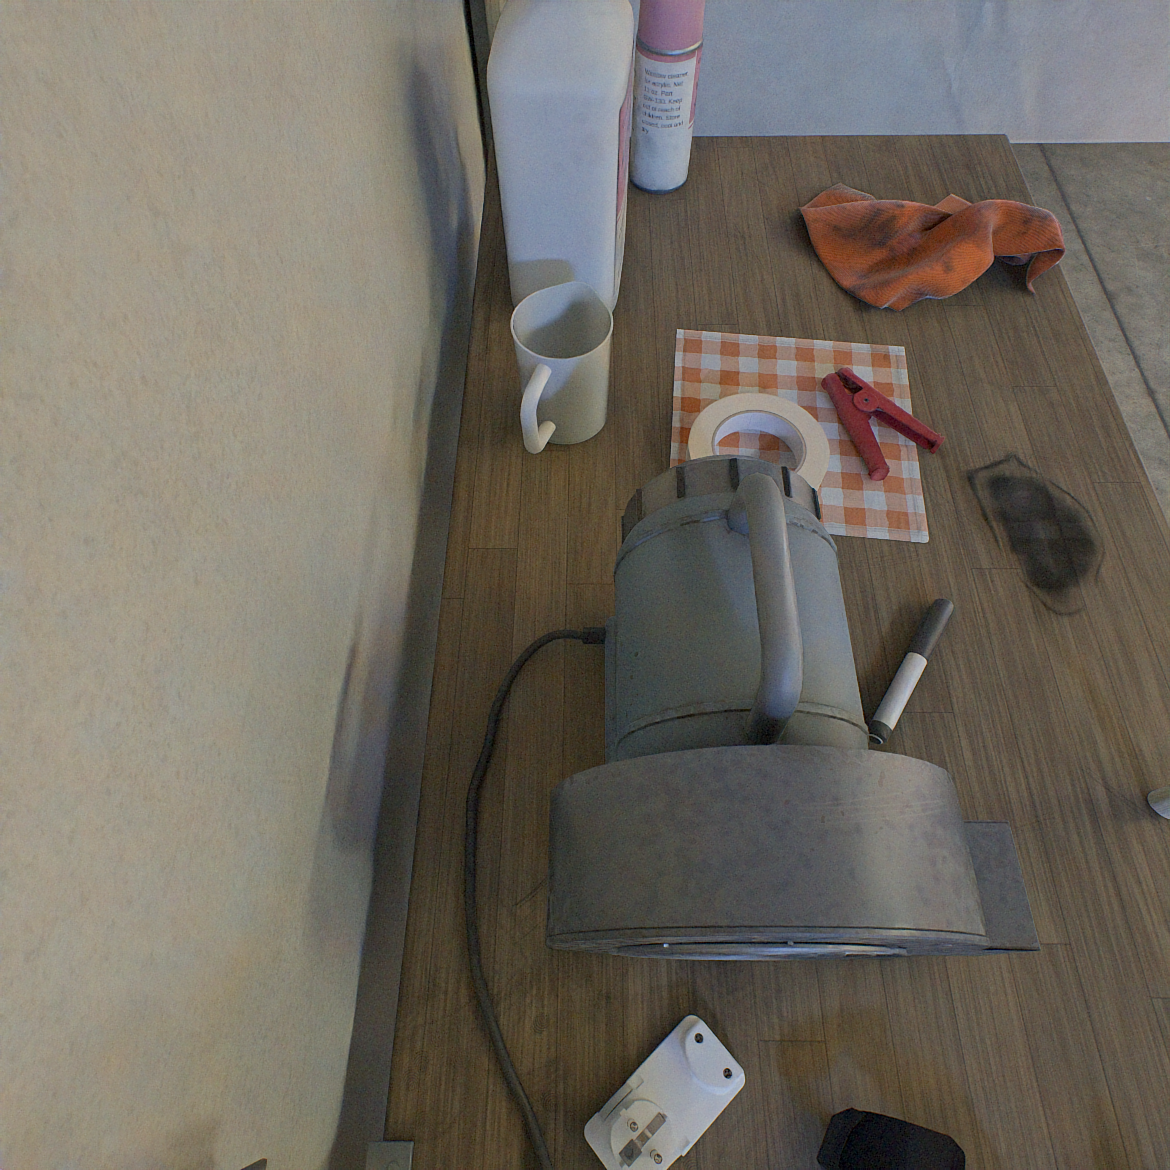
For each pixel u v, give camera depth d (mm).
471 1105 463
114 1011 251
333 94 465
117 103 253
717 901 305
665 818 328
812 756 327
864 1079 467
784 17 2084
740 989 490
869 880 306
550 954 501
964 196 856
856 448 691
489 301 787
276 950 381
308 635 422
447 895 519
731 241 826
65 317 227
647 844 328
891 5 2056
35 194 215
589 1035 479
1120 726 568
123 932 256
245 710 346
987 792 547
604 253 700
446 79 818
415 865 529
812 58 2175
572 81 570
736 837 314
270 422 371
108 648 247
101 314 244
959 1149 422
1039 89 2244
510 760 562
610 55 574
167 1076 283
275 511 377
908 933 301
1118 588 622
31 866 214
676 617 413
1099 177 2302
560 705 582
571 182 636
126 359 257
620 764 353
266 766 369
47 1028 220
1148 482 671
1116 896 513
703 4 715
